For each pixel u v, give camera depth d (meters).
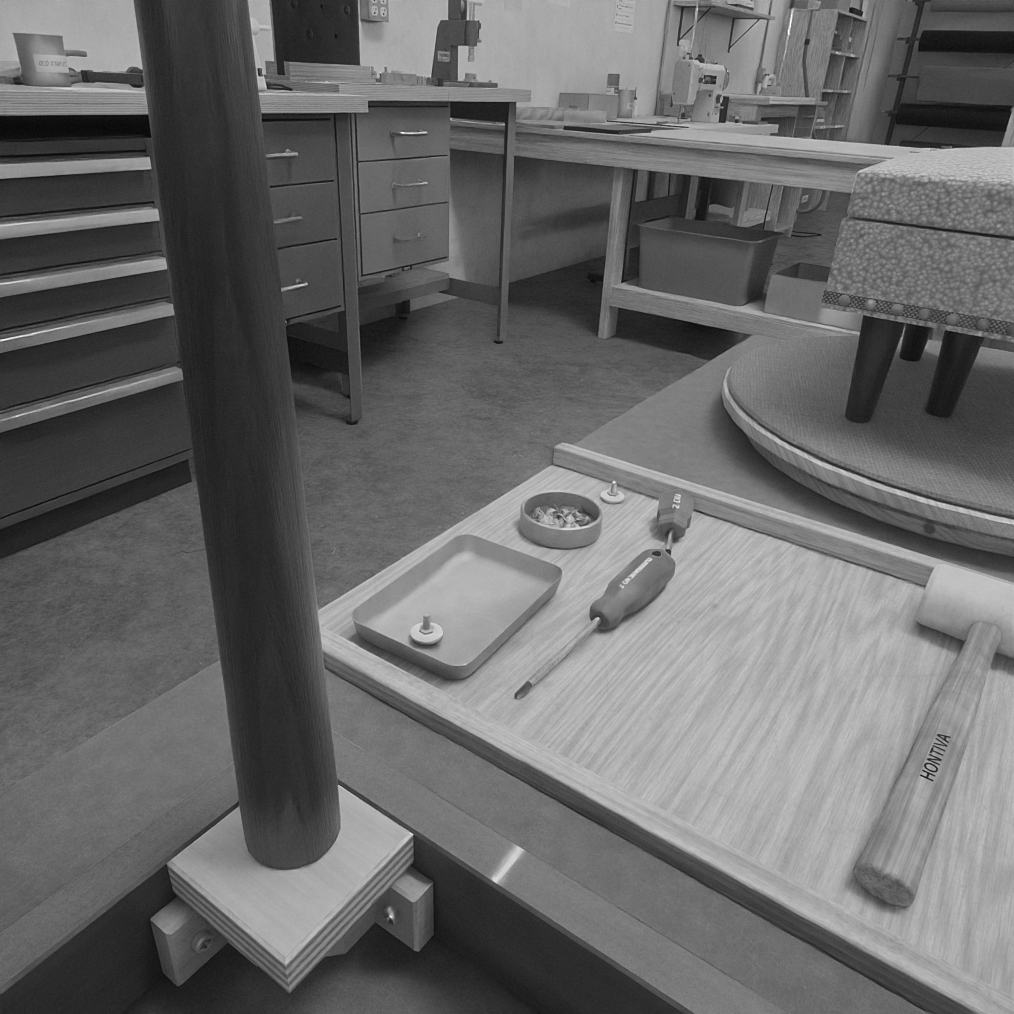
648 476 0.846
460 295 3.222
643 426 1.004
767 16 5.170
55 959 0.309
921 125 8.685
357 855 0.349
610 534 0.778
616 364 3.003
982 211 0.718
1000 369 1.090
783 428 0.865
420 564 0.678
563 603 0.672
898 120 8.750
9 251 1.478
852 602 0.693
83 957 0.321
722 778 0.510
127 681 1.362
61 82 1.591
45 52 1.554
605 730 0.543
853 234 0.783
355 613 0.616
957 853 0.468
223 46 0.204
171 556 1.710
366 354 2.973
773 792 0.502
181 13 0.198
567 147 3.053
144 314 1.704
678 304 3.051
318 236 2.040
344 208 2.088
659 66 4.693
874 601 0.696
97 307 1.646
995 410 0.945
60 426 1.659
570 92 4.030
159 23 0.199
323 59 2.297
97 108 1.474
